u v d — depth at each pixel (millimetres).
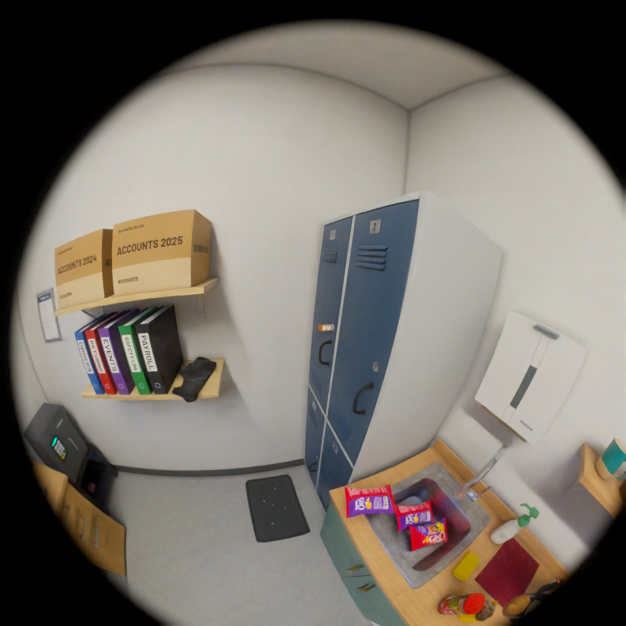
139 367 477
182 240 409
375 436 556
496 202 432
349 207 814
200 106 251
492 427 553
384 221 417
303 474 1433
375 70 263
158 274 414
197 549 588
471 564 247
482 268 446
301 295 929
